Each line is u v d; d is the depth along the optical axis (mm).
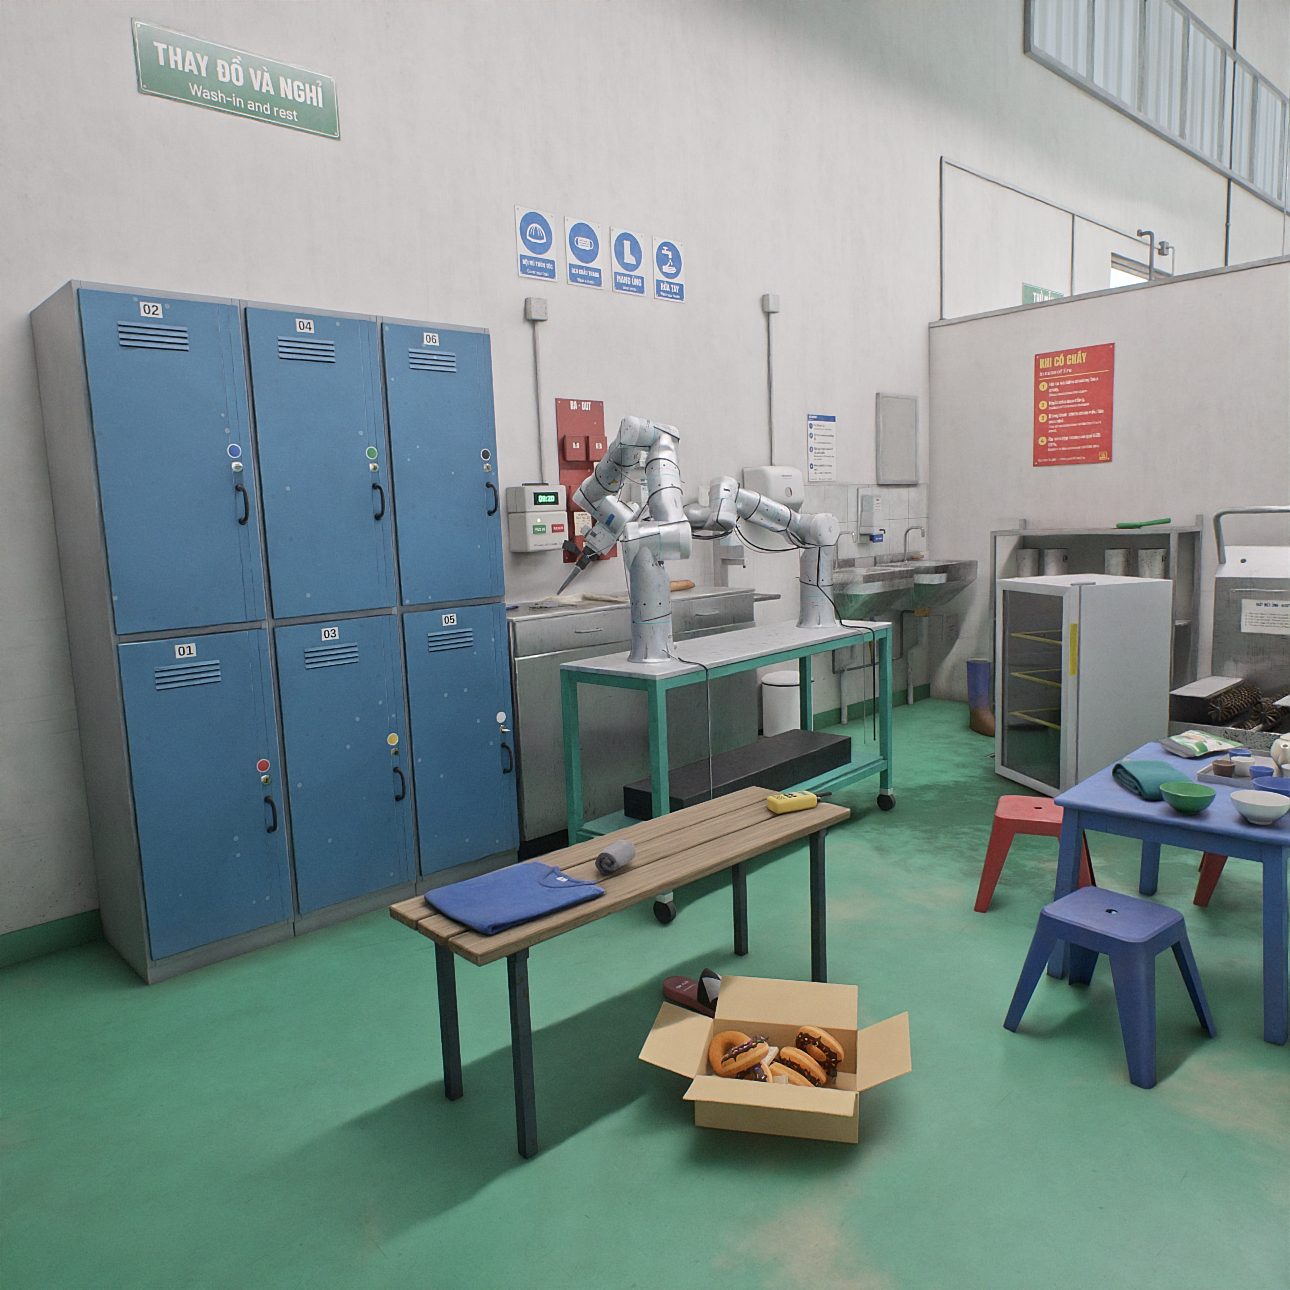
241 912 2707
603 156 3976
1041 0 6300
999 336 5393
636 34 4048
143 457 2456
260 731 2708
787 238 4786
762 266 4677
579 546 3939
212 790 2630
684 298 4335
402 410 2932
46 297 2691
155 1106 2035
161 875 2556
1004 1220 1620
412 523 2981
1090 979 2377
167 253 2891
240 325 2611
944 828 3575
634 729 3668
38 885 2778
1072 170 6785
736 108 4480
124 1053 2247
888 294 5397
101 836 2766
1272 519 4539
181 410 2509
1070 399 5146
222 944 2696
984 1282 1493
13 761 2715
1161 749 2796
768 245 4696
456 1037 2006
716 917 2871
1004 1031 2196
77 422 2442
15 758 2718
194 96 2907
